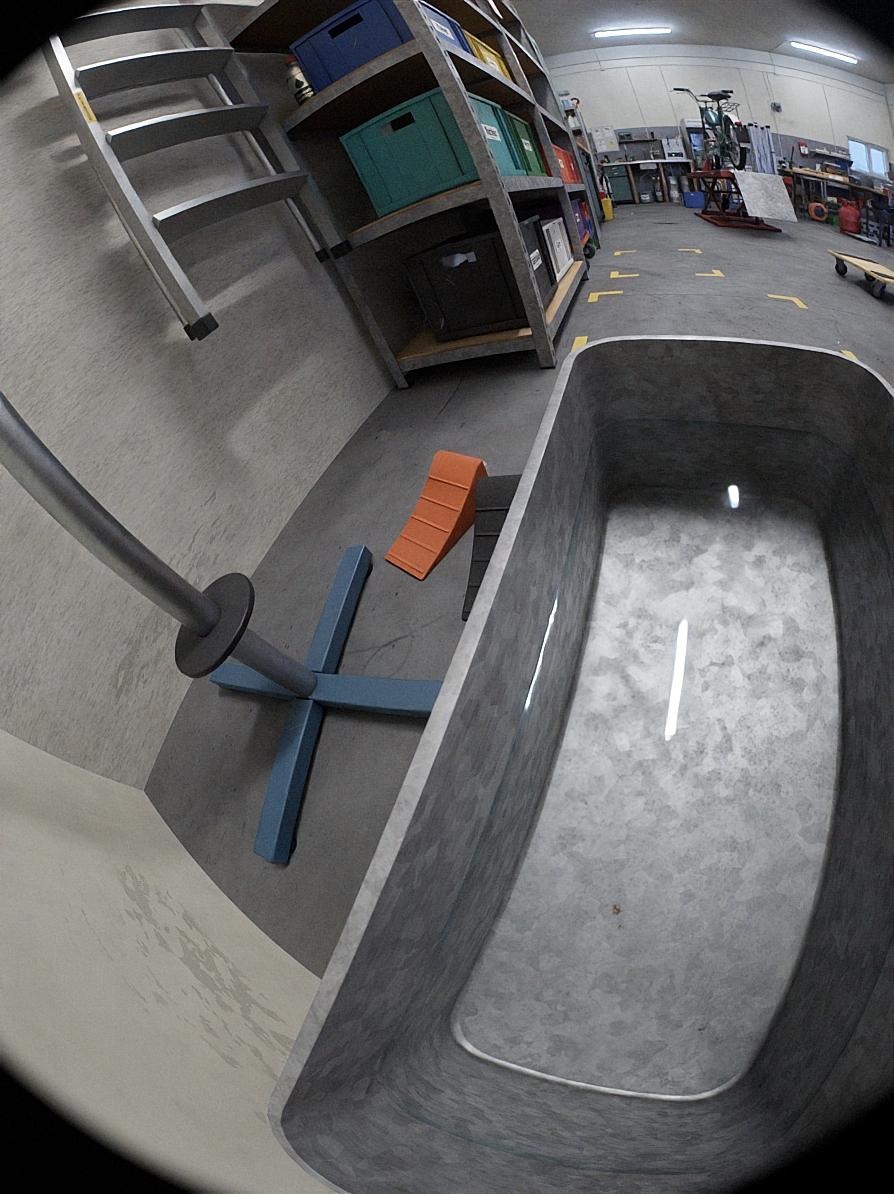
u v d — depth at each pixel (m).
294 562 0.743
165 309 0.473
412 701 0.429
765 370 0.277
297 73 0.297
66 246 0.238
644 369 0.343
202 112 0.227
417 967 0.151
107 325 0.383
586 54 2.162
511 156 0.631
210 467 0.653
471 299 0.831
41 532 0.362
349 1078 0.084
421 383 1.073
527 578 0.237
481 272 0.758
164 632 0.593
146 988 0.112
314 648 0.528
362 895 0.124
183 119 0.212
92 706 0.448
